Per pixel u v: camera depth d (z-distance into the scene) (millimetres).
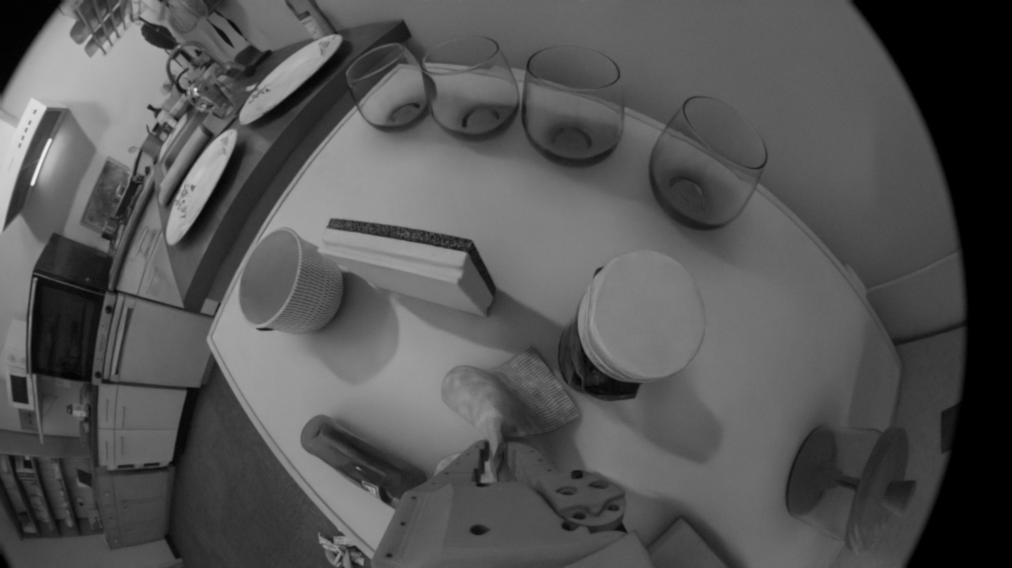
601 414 198
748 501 138
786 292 157
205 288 343
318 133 381
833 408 113
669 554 142
